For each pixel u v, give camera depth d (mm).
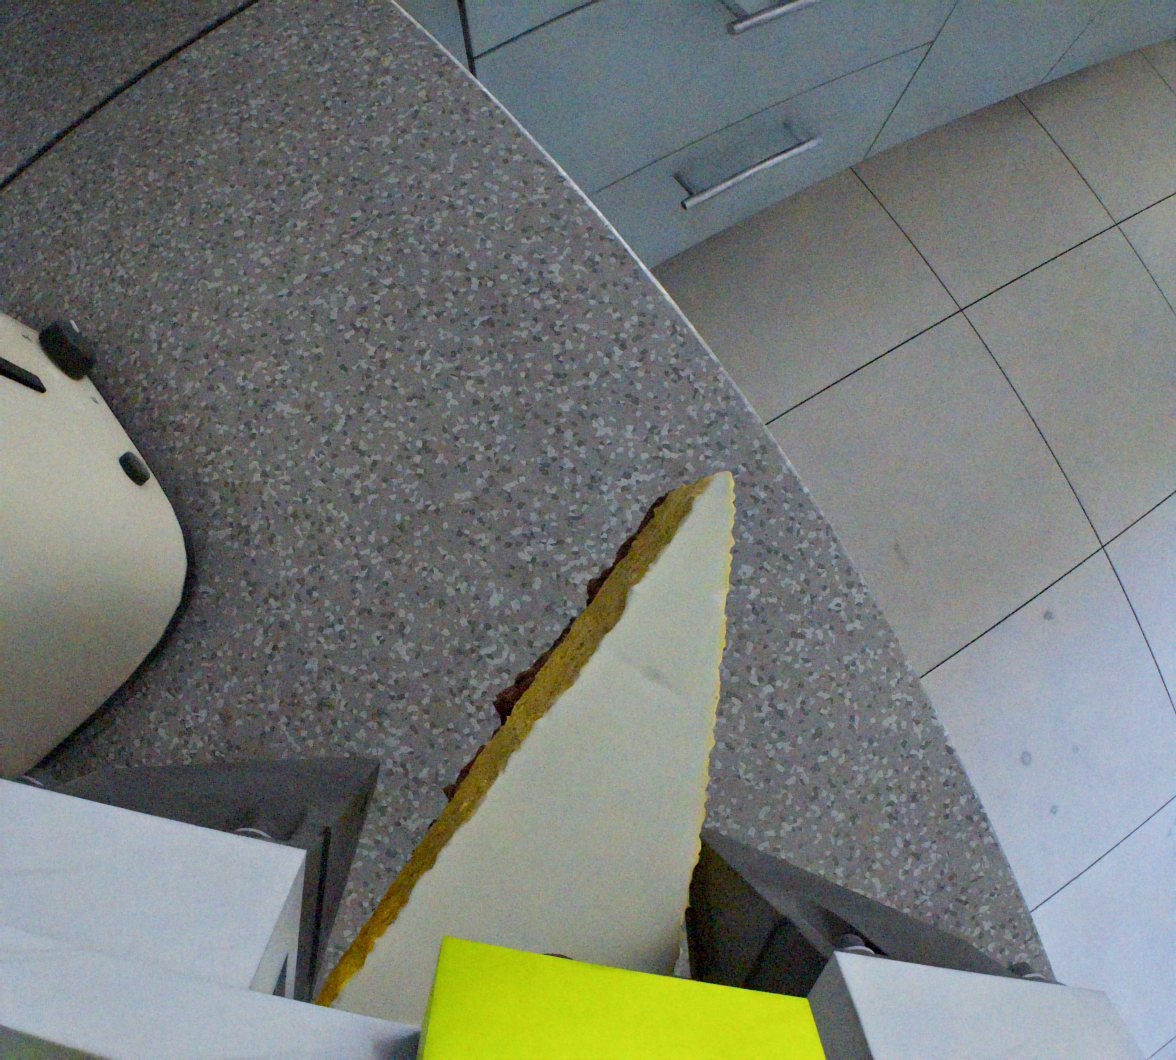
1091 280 976
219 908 71
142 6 273
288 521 297
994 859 277
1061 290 990
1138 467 1011
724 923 114
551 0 394
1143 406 994
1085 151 934
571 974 56
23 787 80
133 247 290
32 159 292
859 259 1040
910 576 1098
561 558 286
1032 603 1073
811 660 279
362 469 291
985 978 79
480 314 278
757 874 115
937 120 830
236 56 273
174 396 296
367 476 291
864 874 285
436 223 275
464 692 296
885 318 1048
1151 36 709
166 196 286
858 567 1108
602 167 646
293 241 282
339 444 291
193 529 302
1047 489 1045
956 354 1039
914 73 672
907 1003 74
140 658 290
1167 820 1074
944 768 276
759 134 701
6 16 281
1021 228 984
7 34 282
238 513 299
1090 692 1074
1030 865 1121
